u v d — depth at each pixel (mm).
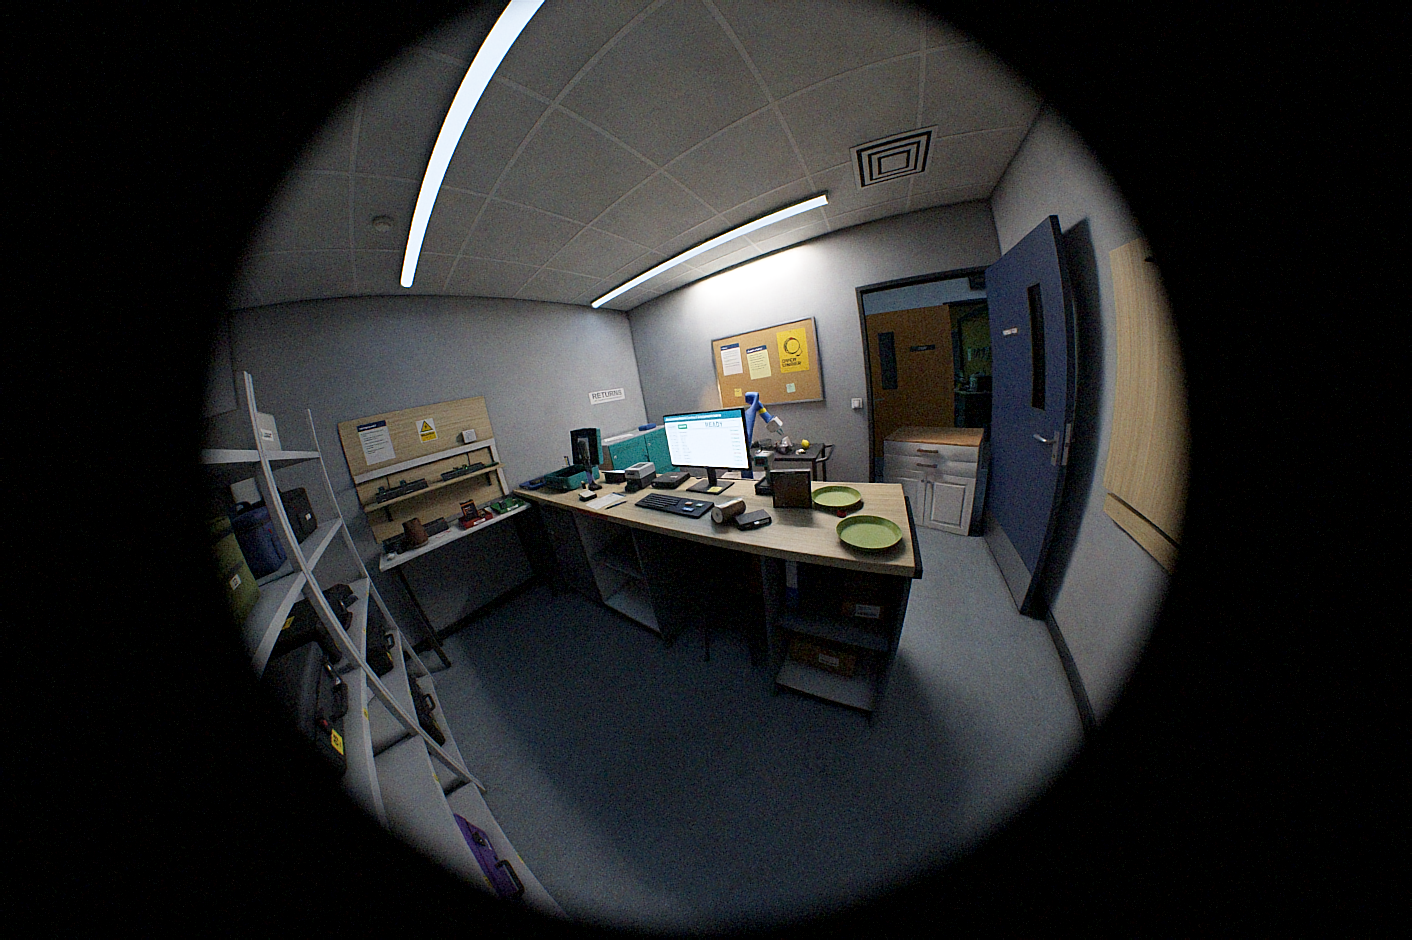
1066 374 756
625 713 1106
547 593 2136
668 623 1504
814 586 1166
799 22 403
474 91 440
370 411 1344
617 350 3180
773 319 2381
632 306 3168
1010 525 1297
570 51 446
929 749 659
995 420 1560
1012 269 1033
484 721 1013
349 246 810
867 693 909
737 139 950
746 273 2388
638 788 757
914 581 1564
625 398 3283
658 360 3231
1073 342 704
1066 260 627
